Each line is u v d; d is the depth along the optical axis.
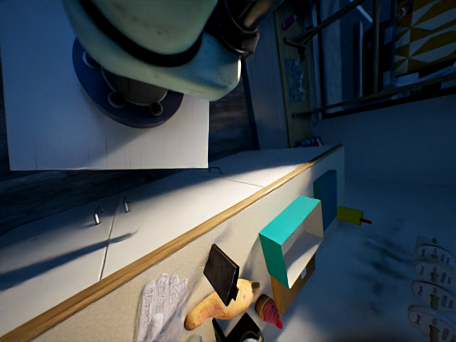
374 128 1.147
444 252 0.463
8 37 0.188
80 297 0.209
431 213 0.764
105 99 0.220
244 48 0.184
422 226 0.703
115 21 0.104
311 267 0.586
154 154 0.308
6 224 0.698
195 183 0.691
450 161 0.910
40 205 0.761
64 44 0.219
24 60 0.198
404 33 0.756
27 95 0.202
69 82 0.226
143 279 0.246
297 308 0.510
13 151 0.199
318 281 0.579
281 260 0.374
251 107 1.510
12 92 0.194
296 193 0.519
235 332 0.375
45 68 0.210
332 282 0.564
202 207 0.425
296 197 0.521
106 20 0.111
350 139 1.293
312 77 1.375
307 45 1.324
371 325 0.426
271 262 0.418
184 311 0.295
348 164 1.365
